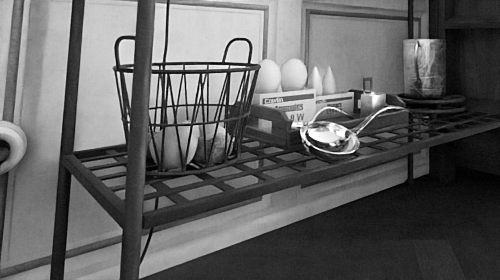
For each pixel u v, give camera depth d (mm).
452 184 1210
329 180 1046
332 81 935
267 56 940
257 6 925
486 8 1212
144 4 422
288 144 659
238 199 482
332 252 811
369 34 1185
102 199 463
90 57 698
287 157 953
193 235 792
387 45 1237
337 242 851
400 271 747
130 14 746
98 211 693
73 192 670
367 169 1144
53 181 652
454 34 1280
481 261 785
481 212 1013
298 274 733
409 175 1202
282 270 745
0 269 601
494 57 1182
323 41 1063
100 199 468
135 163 406
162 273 729
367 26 1181
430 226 932
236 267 752
